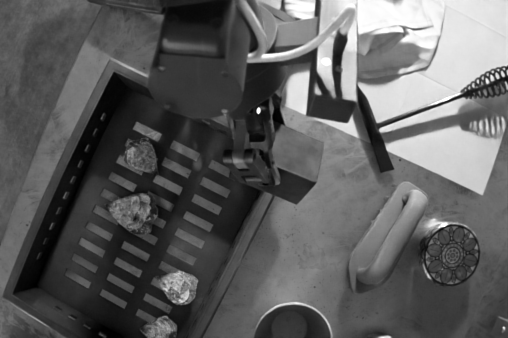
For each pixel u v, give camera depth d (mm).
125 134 719
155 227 715
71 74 727
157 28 728
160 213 715
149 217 684
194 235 714
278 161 501
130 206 688
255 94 392
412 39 702
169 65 297
